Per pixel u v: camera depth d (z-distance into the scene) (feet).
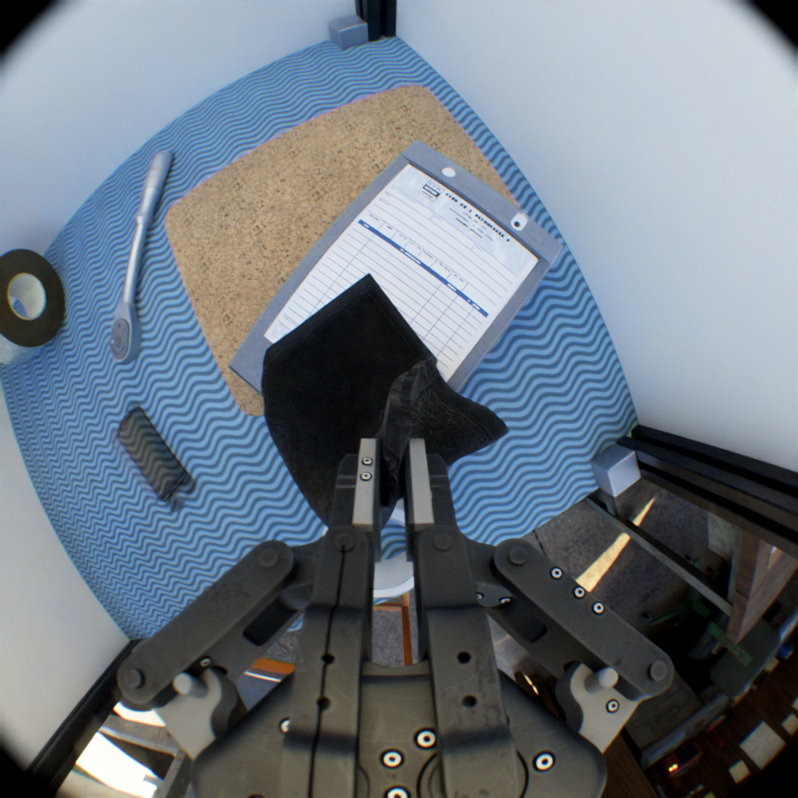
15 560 0.643
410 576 0.870
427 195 0.762
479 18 0.454
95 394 0.933
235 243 0.887
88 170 0.688
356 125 0.847
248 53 0.675
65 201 0.713
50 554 0.892
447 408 0.480
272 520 1.005
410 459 0.331
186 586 1.036
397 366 0.795
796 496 0.310
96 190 0.819
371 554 0.251
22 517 0.805
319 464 0.786
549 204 0.875
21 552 0.704
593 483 1.025
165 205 0.862
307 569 0.235
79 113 0.415
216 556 1.019
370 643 0.223
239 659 0.184
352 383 0.797
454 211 0.769
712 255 0.419
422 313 0.799
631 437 1.011
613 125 0.446
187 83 0.656
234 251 0.890
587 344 0.968
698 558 3.978
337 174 0.871
